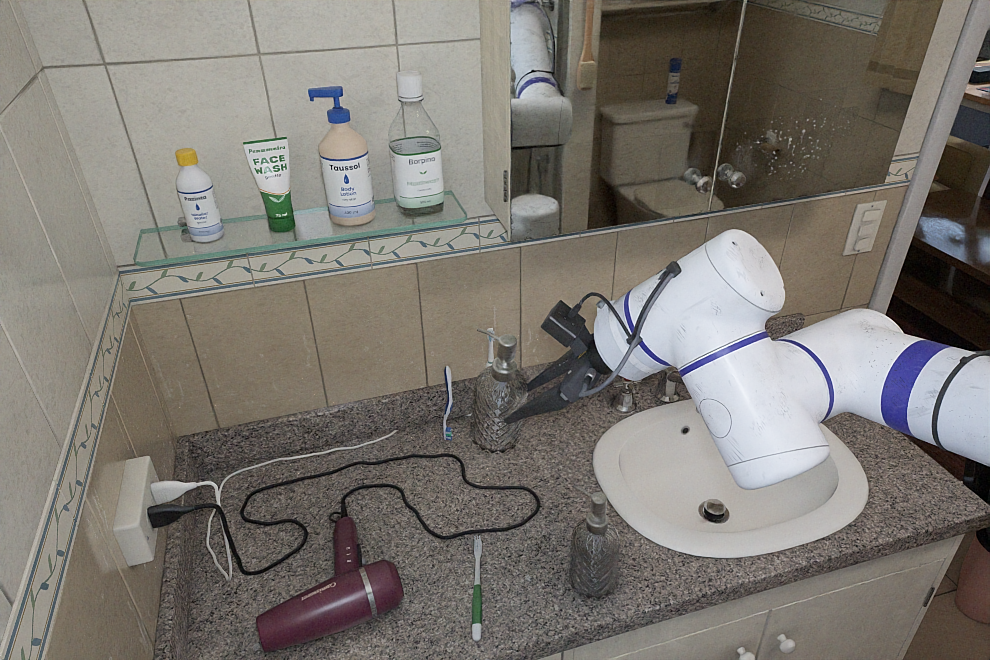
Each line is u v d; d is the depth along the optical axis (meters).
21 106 0.859
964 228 3.120
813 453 0.691
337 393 1.395
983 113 4.443
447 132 1.184
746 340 0.715
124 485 0.956
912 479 1.336
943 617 2.041
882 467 1.363
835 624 1.371
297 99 1.087
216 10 0.995
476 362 1.459
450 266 1.321
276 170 1.060
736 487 1.497
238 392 1.326
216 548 1.221
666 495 1.478
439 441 1.436
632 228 1.399
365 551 1.209
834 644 1.415
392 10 1.062
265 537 1.239
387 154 1.173
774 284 0.725
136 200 1.095
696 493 1.485
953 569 2.175
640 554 1.197
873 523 1.249
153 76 1.015
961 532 1.275
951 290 3.230
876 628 1.432
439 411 1.472
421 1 1.067
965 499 1.295
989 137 4.563
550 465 1.375
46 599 0.681
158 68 1.011
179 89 1.033
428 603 1.123
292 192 1.159
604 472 1.342
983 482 2.057
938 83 1.440
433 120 1.166
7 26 0.870
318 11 1.033
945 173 3.611
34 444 0.715
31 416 0.720
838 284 1.660
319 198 1.178
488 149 1.184
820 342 0.754
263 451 1.390
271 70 1.055
